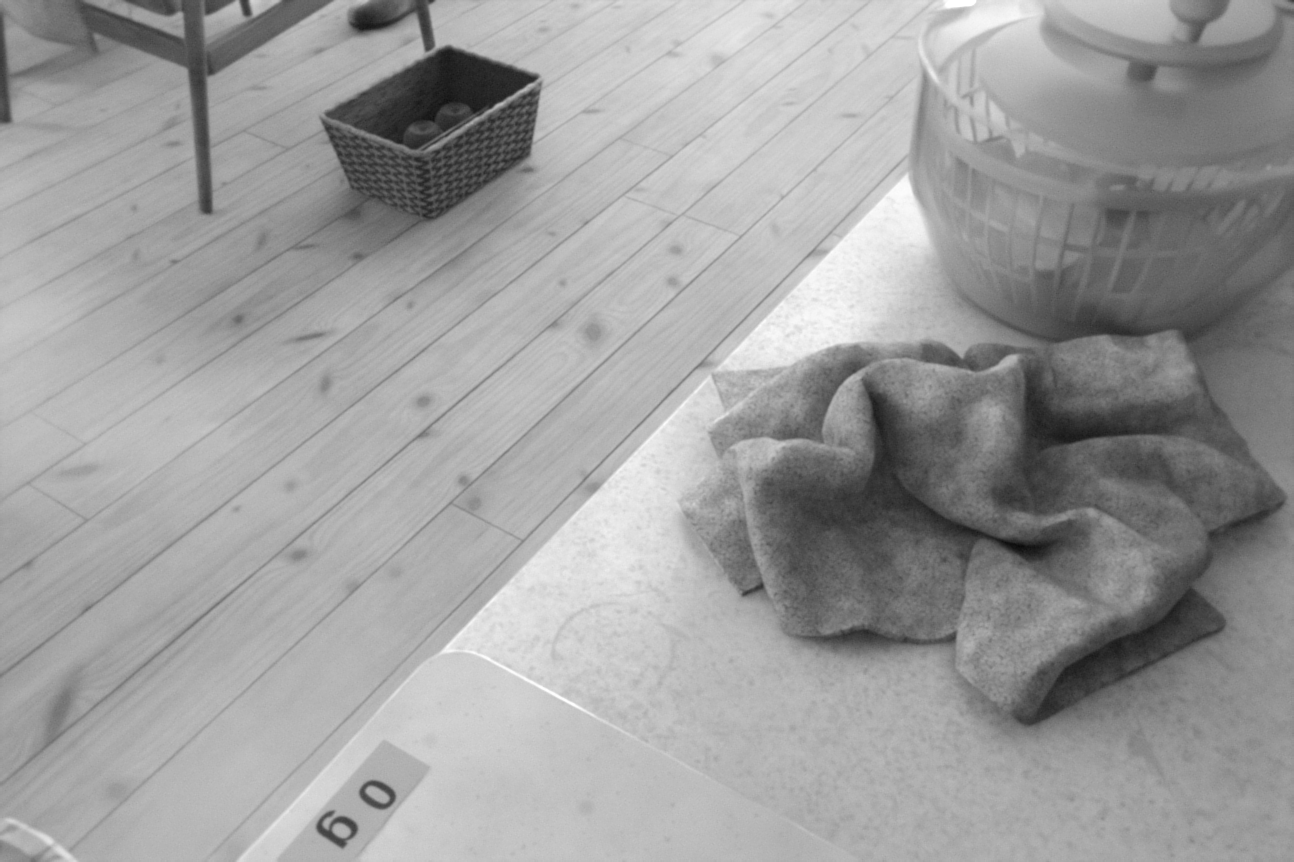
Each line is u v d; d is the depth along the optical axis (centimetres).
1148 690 52.3
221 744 149.6
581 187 248.2
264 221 237.5
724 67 289.4
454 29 303.7
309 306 217.0
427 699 49.4
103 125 265.0
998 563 54.4
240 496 181.4
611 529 59.0
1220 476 57.5
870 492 59.2
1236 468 57.8
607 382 201.9
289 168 252.6
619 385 201.3
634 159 256.8
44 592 167.4
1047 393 61.4
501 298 219.3
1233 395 66.9
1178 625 54.3
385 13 302.4
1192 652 53.8
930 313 72.3
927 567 56.5
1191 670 53.1
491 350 208.0
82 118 267.2
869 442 55.5
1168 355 64.0
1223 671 53.1
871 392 57.6
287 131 264.2
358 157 236.0
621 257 229.5
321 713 153.0
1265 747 50.3
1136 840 47.1
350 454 188.4
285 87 279.4
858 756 49.7
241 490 182.3
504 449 189.5
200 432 191.9
